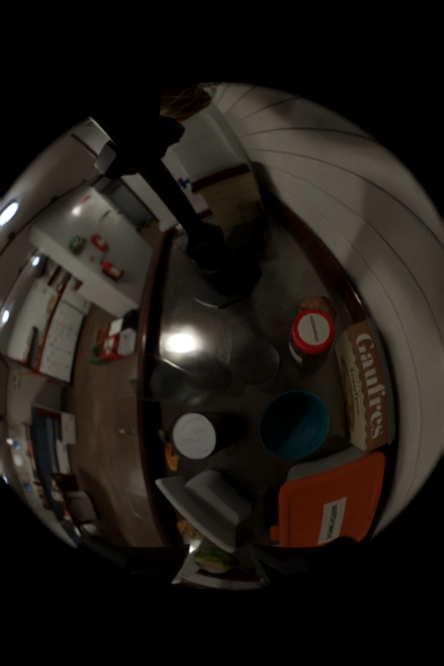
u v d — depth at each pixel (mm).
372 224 115
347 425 222
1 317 817
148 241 3229
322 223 271
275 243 464
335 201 171
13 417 1148
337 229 223
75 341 2904
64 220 1001
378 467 91
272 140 174
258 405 322
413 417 84
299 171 205
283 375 324
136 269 2297
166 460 347
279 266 425
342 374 257
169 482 210
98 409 1891
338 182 124
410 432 80
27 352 1886
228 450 306
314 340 215
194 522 136
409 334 110
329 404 259
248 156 408
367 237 144
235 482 266
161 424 394
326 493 117
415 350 98
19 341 1693
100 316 2831
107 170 76
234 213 528
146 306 538
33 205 328
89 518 863
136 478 1248
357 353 186
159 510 253
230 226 583
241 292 433
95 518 975
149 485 291
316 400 242
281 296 390
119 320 2150
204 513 181
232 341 402
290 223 463
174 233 784
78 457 1796
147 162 130
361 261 193
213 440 224
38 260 1761
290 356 332
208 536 114
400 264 96
